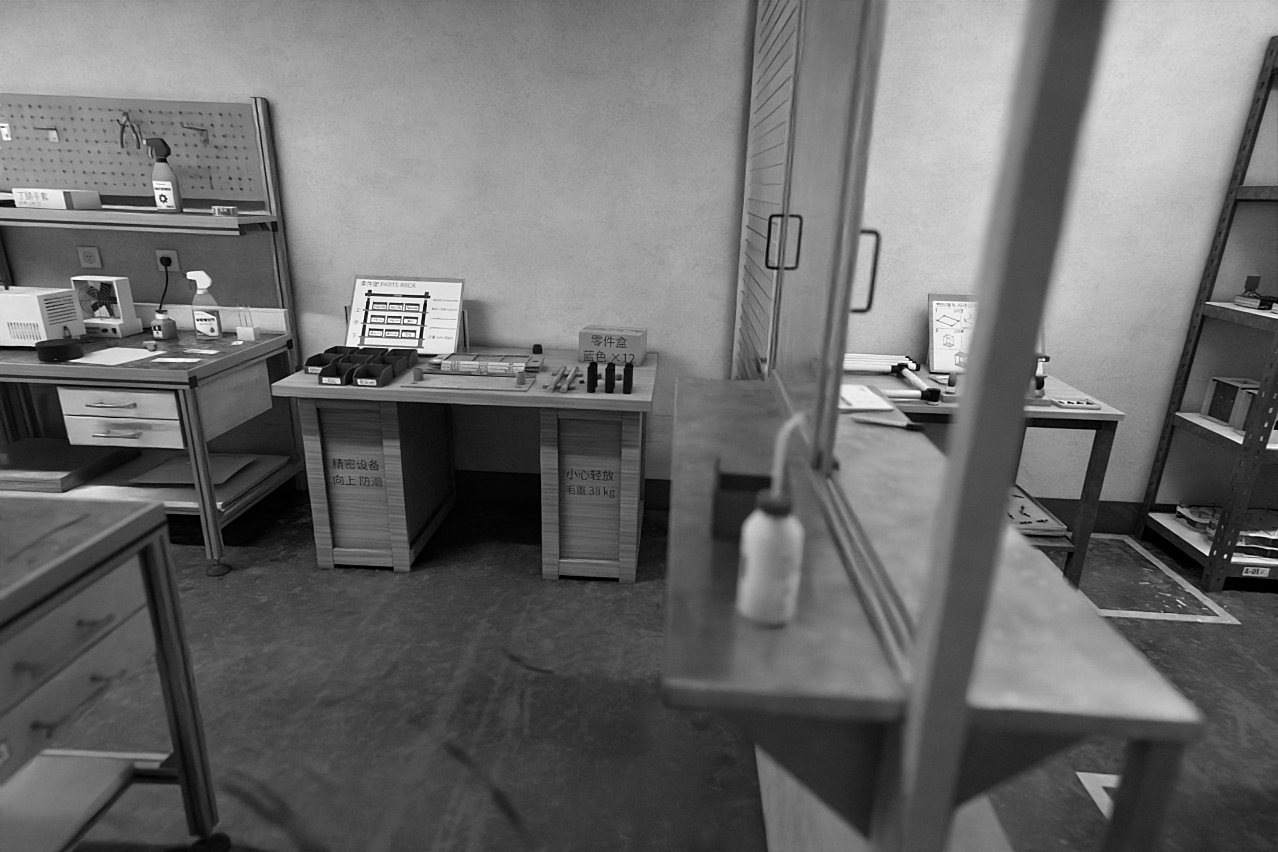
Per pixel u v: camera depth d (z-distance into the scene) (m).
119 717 1.949
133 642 1.312
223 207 2.712
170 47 2.778
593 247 2.915
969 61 2.645
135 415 2.482
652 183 2.829
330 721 1.946
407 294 2.876
